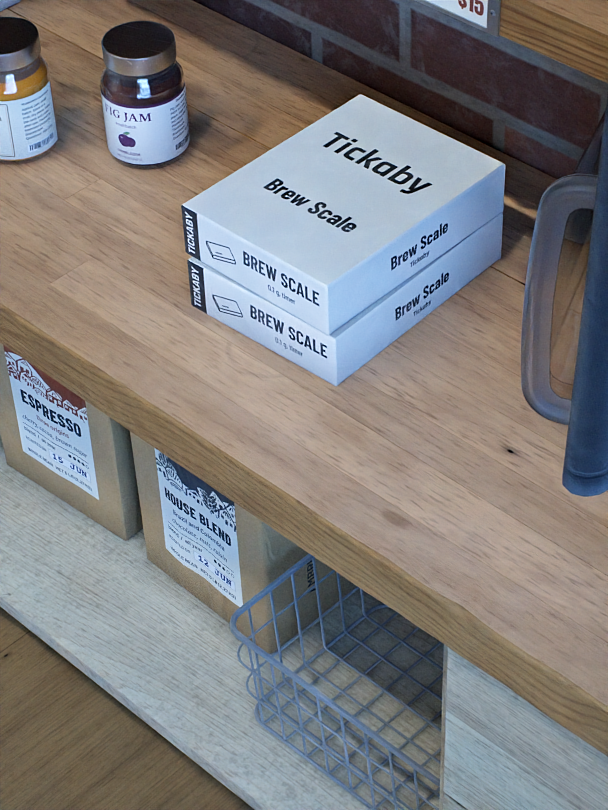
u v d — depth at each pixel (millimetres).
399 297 1405
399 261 1388
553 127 1555
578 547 1267
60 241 1535
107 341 1440
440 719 1770
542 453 1335
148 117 1565
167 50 1543
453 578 1250
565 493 1305
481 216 1446
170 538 1867
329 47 1708
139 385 1402
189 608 1882
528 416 1363
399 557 1265
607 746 1184
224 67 1720
